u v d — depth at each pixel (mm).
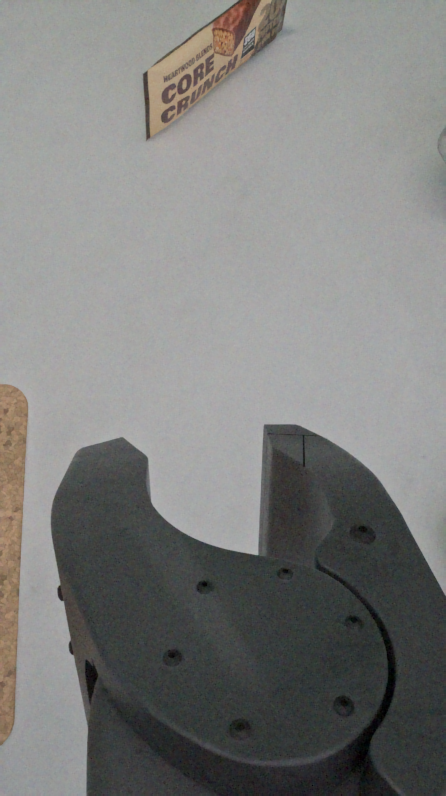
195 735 77
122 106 427
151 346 357
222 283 379
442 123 457
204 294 374
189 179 408
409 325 383
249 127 432
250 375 357
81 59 441
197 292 374
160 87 379
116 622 95
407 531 118
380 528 119
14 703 277
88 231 383
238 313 372
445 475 346
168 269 378
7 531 305
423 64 481
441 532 333
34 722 276
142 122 423
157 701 82
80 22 456
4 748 270
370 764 74
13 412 329
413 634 93
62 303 361
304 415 351
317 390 358
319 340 371
